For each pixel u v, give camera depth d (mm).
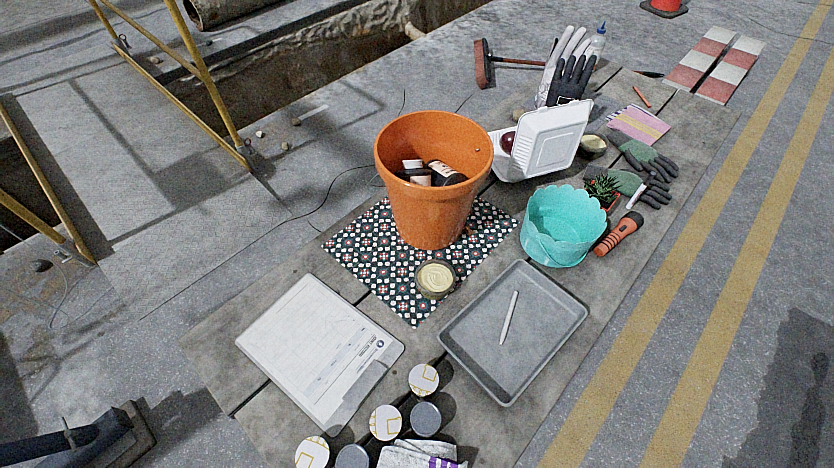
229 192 2087
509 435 696
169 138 2368
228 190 2094
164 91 2578
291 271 916
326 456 633
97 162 2231
